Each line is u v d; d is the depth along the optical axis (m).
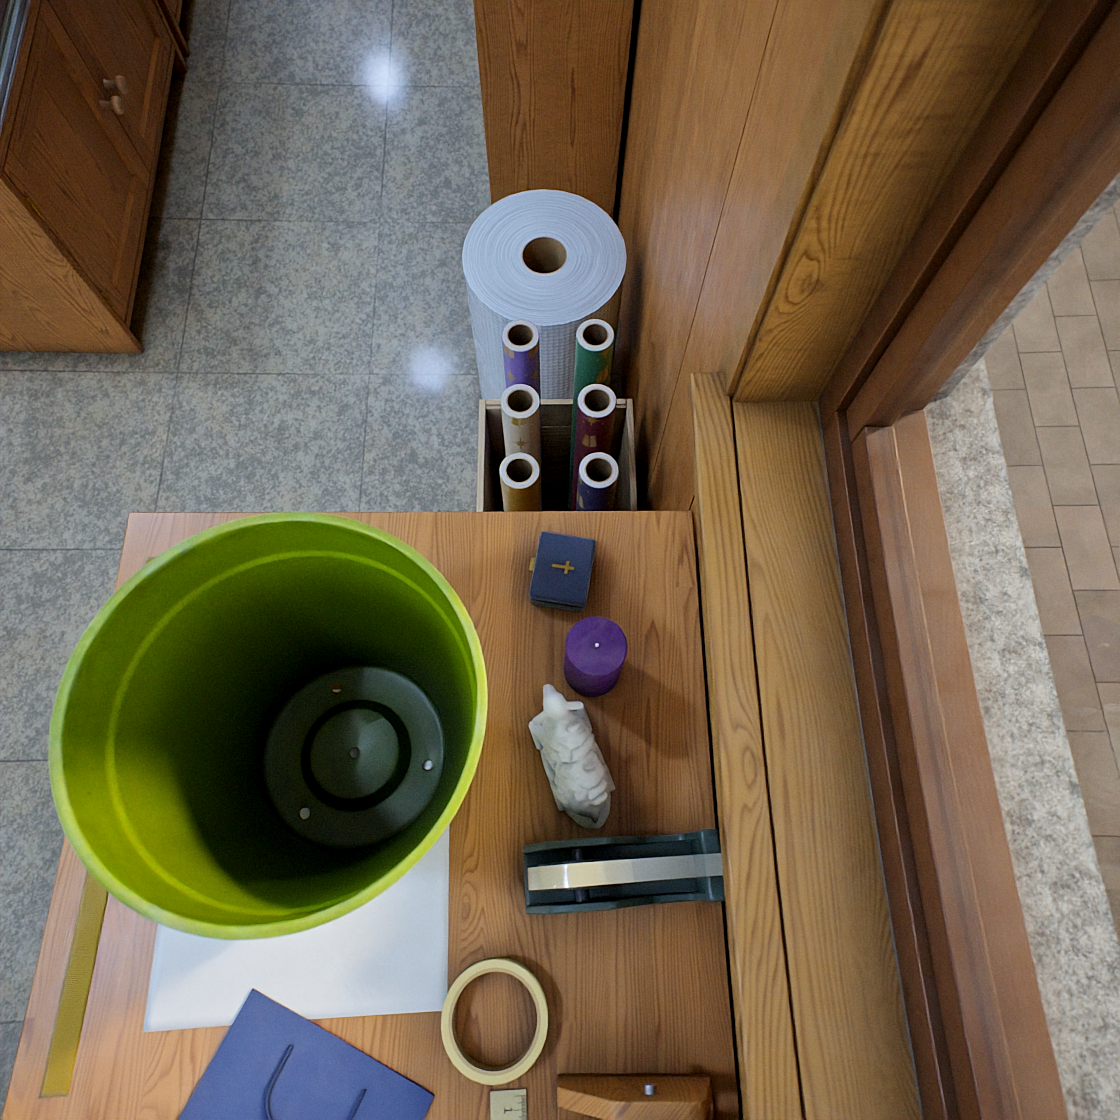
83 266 1.825
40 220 1.681
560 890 0.744
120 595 0.628
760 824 0.684
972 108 0.517
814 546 0.767
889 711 0.676
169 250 2.172
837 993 0.643
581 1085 0.729
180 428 1.997
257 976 0.800
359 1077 0.770
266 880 0.695
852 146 0.539
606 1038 0.783
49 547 1.892
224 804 0.767
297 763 0.861
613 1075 0.765
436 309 2.115
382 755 0.854
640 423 1.636
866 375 0.719
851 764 0.700
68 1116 0.766
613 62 1.734
